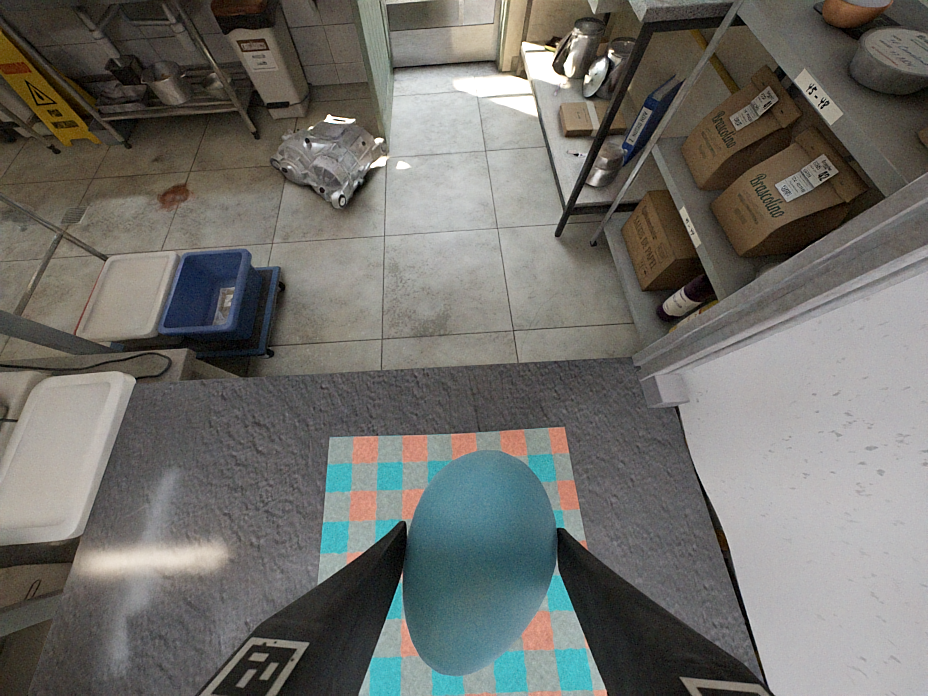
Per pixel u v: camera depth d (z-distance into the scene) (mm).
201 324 1334
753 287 267
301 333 1497
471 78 2230
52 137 2138
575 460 402
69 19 1875
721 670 52
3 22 1481
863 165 575
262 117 2142
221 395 452
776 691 307
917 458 204
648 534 368
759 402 310
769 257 910
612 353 1404
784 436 286
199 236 1752
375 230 1725
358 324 1505
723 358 349
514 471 118
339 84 2258
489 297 1537
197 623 350
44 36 1939
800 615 285
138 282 1240
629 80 988
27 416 642
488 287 1559
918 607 213
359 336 1480
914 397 205
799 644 286
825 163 746
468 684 321
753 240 864
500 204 1766
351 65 2163
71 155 2059
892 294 215
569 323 1468
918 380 204
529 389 439
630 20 1877
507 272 1589
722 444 352
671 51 1576
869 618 238
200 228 1775
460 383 446
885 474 220
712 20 863
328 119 1754
